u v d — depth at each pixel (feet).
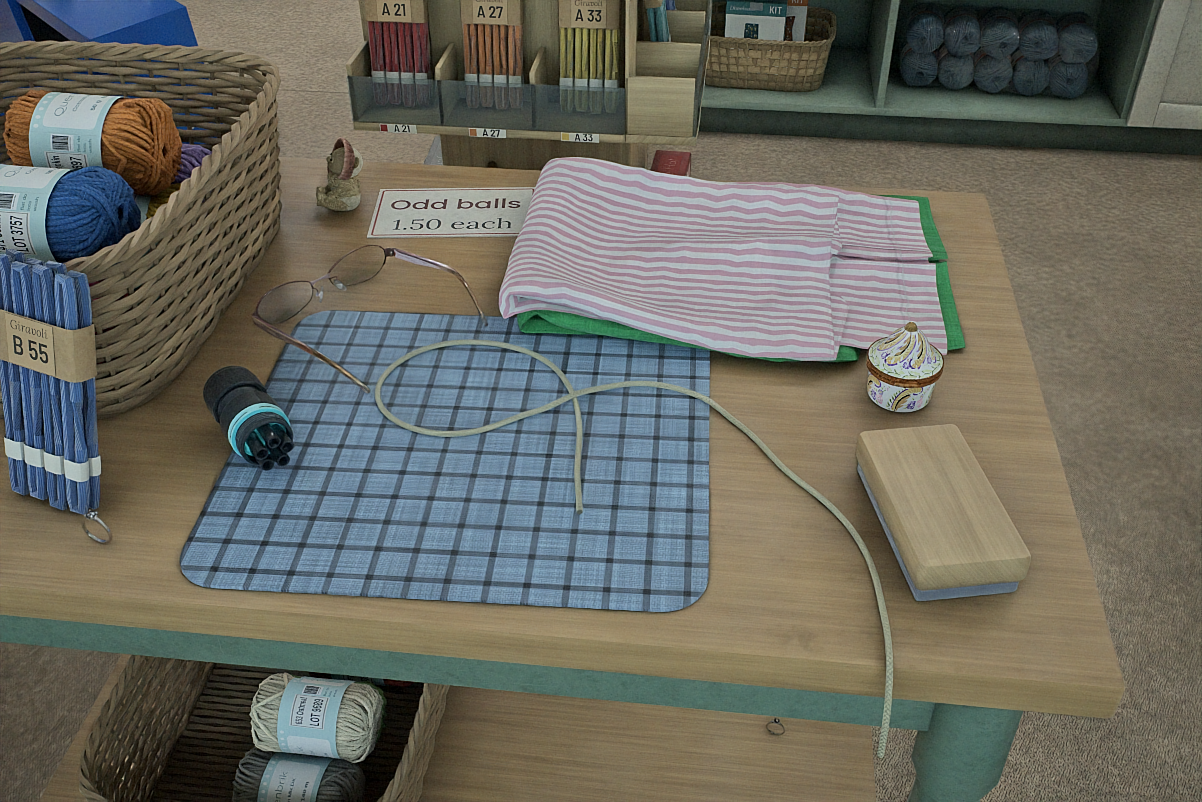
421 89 4.121
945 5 9.560
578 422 2.527
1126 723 4.850
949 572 2.084
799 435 2.521
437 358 2.737
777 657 2.049
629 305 2.725
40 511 2.344
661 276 2.922
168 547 2.262
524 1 4.006
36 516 2.332
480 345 2.778
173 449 2.494
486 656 2.139
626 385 2.639
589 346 2.773
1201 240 7.953
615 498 2.354
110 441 2.516
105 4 6.885
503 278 3.029
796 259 2.942
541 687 2.411
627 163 4.335
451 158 4.411
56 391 2.226
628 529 2.284
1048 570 2.204
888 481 2.247
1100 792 4.594
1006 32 8.748
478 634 2.104
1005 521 2.158
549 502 2.346
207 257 2.725
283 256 3.121
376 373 2.692
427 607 2.138
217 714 4.011
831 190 3.216
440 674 2.425
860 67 9.529
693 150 9.070
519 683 2.412
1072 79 8.877
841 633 2.085
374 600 2.152
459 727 3.989
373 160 8.958
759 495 2.372
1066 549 2.247
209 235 2.707
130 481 2.414
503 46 4.023
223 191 2.744
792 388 2.653
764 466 2.442
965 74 9.002
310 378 2.677
